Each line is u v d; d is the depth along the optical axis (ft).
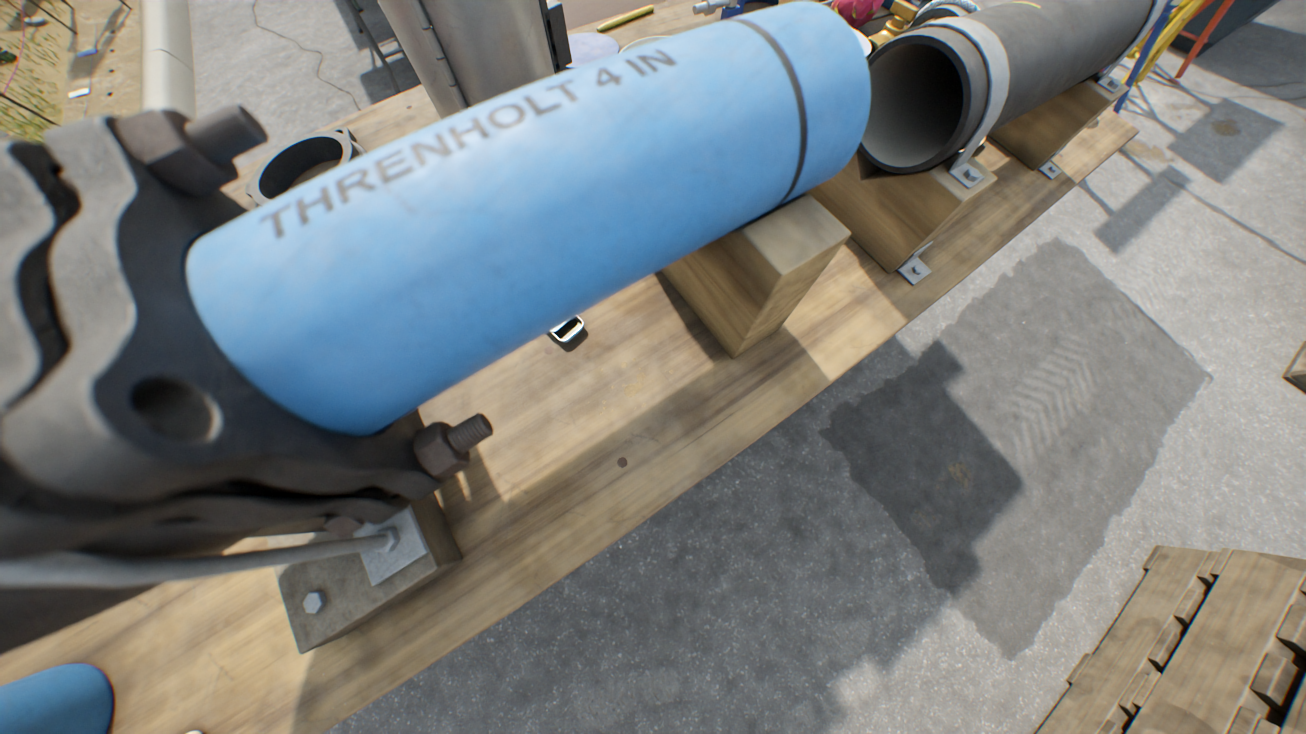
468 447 0.709
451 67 1.251
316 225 0.401
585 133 0.478
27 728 0.721
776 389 1.189
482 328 0.520
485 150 0.449
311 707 0.835
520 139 0.459
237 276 0.377
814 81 0.582
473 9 1.050
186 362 0.319
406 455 0.628
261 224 0.399
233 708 0.823
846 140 0.684
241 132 0.426
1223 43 7.604
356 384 0.461
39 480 0.300
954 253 1.416
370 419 0.523
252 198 1.458
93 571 0.338
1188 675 2.346
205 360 0.342
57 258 0.290
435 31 1.129
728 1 1.910
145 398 0.293
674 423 1.144
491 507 1.044
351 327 0.425
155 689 0.830
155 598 0.910
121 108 5.184
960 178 1.015
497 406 1.156
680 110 0.514
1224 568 2.725
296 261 0.392
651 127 0.504
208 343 0.356
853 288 1.340
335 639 0.865
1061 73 0.982
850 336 1.265
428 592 0.955
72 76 5.553
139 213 0.343
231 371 0.368
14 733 0.710
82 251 0.294
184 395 0.313
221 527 0.408
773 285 0.787
